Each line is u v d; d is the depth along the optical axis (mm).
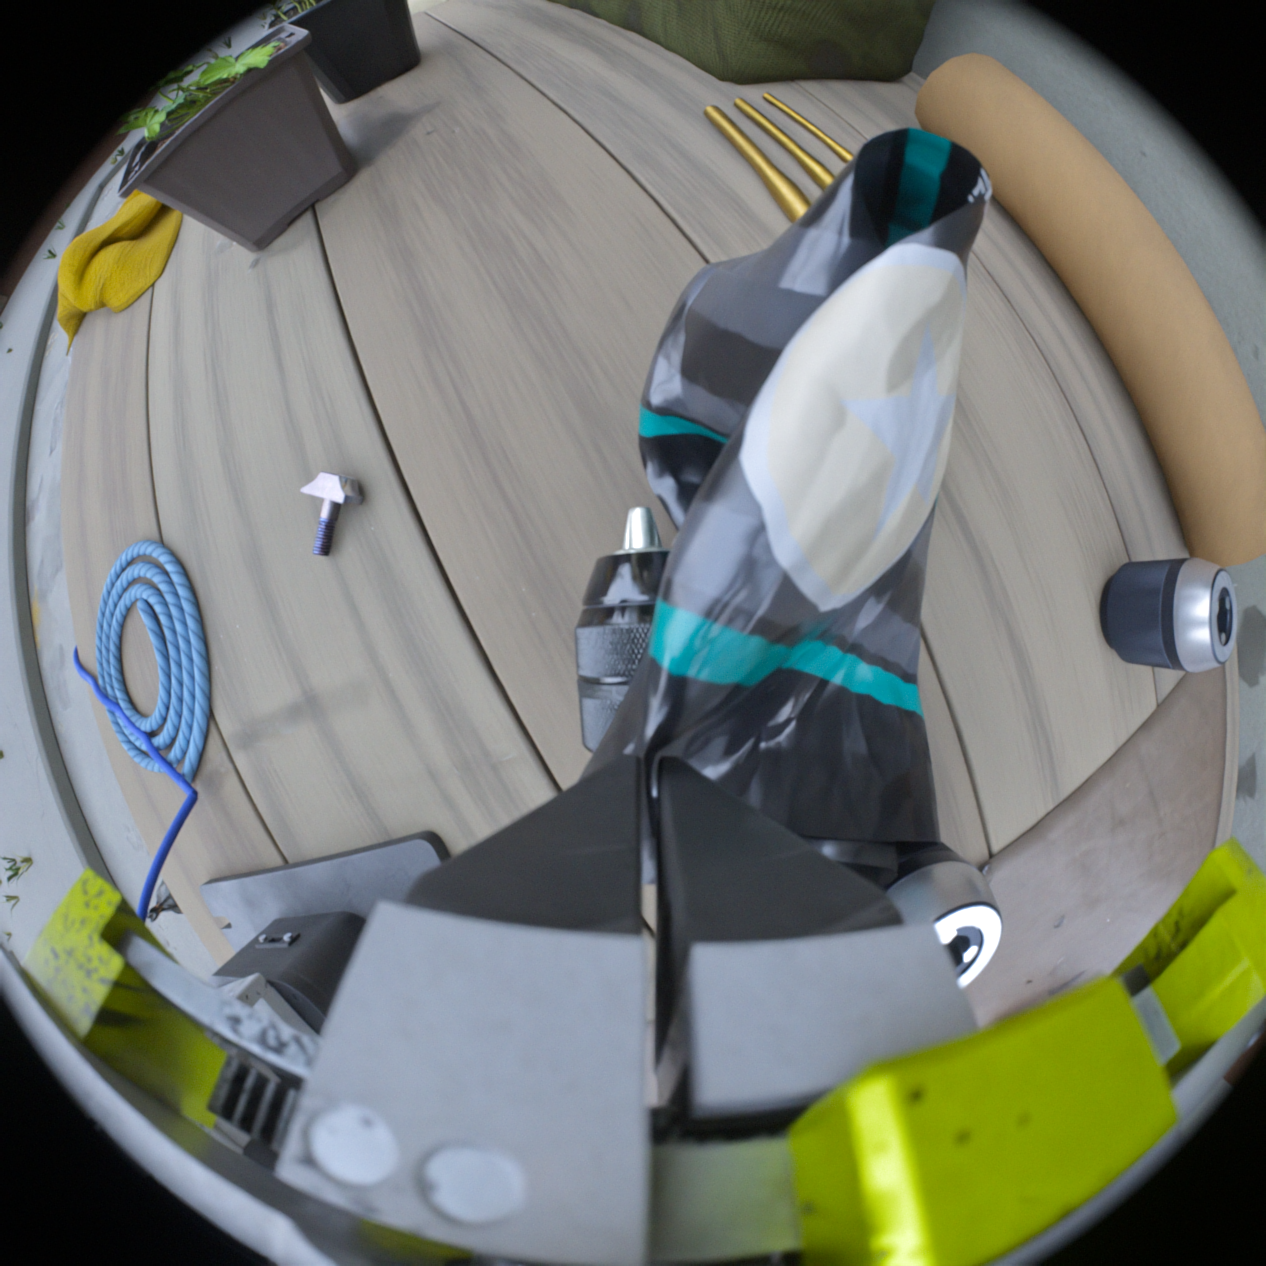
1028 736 175
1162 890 183
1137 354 128
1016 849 177
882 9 74
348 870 167
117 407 163
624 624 130
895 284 65
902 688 153
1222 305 84
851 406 75
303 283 162
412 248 162
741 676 89
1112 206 85
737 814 74
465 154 158
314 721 174
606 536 171
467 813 176
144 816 178
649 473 160
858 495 83
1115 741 176
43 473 922
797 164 160
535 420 168
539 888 51
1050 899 180
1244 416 85
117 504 167
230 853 178
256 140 85
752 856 61
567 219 162
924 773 139
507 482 169
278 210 141
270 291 162
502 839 61
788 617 90
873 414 77
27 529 935
